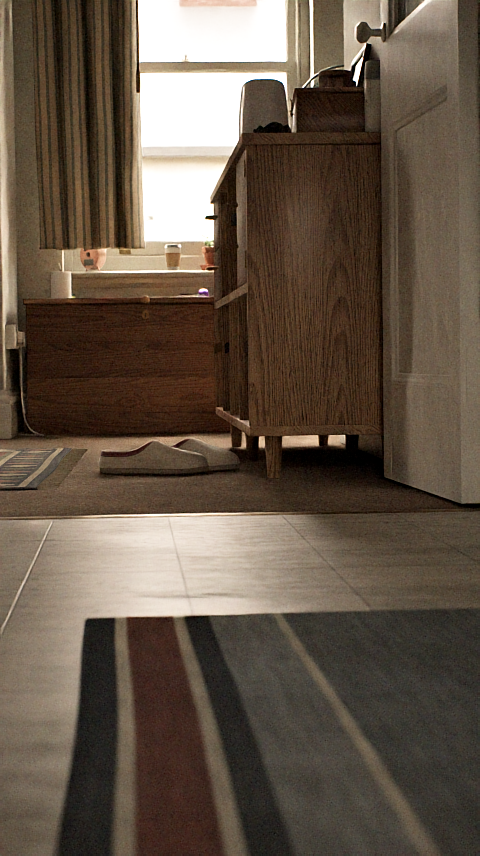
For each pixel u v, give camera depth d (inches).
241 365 166.29
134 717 52.06
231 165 167.26
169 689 56.42
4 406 235.80
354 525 111.04
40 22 258.90
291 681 57.56
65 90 259.55
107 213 260.41
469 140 121.61
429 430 132.17
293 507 124.88
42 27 259.05
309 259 151.73
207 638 66.55
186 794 42.89
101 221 260.58
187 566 90.57
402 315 143.75
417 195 137.32
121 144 261.97
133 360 248.20
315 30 268.66
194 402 248.99
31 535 107.38
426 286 134.71
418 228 137.17
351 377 152.38
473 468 122.57
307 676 58.44
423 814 40.74
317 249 151.74
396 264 145.18
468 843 38.29
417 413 136.25
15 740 49.90
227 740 48.83
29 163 266.71
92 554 96.63
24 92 266.23
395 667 59.95
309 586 82.16
